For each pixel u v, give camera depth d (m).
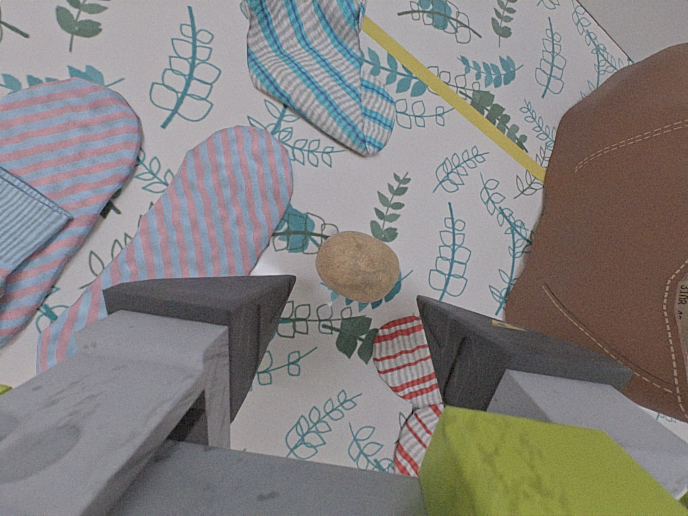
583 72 0.216
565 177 0.183
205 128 0.140
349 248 0.110
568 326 0.139
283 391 0.143
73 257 0.122
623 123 0.161
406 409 0.161
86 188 0.119
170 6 0.138
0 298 0.108
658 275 0.117
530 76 0.201
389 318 0.161
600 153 0.164
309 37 0.145
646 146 0.147
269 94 0.144
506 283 0.185
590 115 0.182
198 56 0.140
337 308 0.153
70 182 0.117
